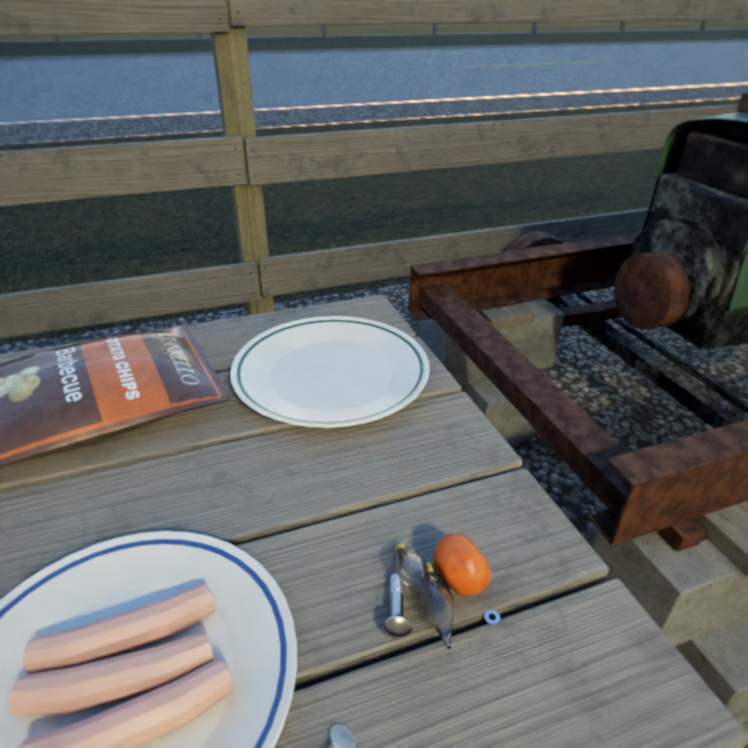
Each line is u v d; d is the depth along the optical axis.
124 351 0.691
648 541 0.995
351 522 0.551
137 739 0.372
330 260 1.973
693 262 1.179
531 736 0.395
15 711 0.389
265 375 0.747
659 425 1.857
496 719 0.404
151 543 0.508
